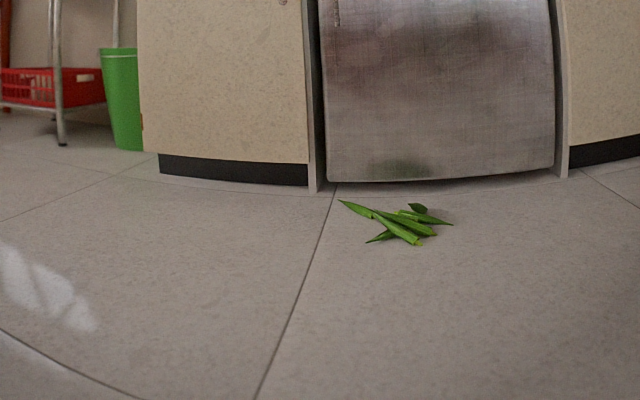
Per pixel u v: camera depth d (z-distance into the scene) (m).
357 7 0.785
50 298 0.326
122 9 1.618
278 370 0.241
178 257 0.484
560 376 0.158
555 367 0.171
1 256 0.399
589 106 0.615
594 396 0.120
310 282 0.414
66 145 1.141
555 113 0.686
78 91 1.302
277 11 0.829
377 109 0.742
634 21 0.608
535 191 0.594
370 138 0.736
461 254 0.434
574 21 0.652
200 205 0.708
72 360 0.223
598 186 0.532
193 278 0.425
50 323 0.276
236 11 0.854
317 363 0.250
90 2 1.677
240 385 0.219
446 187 0.713
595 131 0.602
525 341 0.221
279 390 0.212
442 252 0.451
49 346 0.236
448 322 0.287
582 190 0.538
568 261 0.338
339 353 0.263
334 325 0.314
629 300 0.218
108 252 0.477
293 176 0.827
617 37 0.617
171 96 0.868
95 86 1.402
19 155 0.963
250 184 0.843
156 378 0.219
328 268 0.449
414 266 0.425
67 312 0.305
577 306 0.246
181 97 0.860
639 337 0.160
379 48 0.760
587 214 0.445
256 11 0.841
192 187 0.819
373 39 0.766
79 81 1.318
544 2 0.678
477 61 0.702
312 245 0.526
